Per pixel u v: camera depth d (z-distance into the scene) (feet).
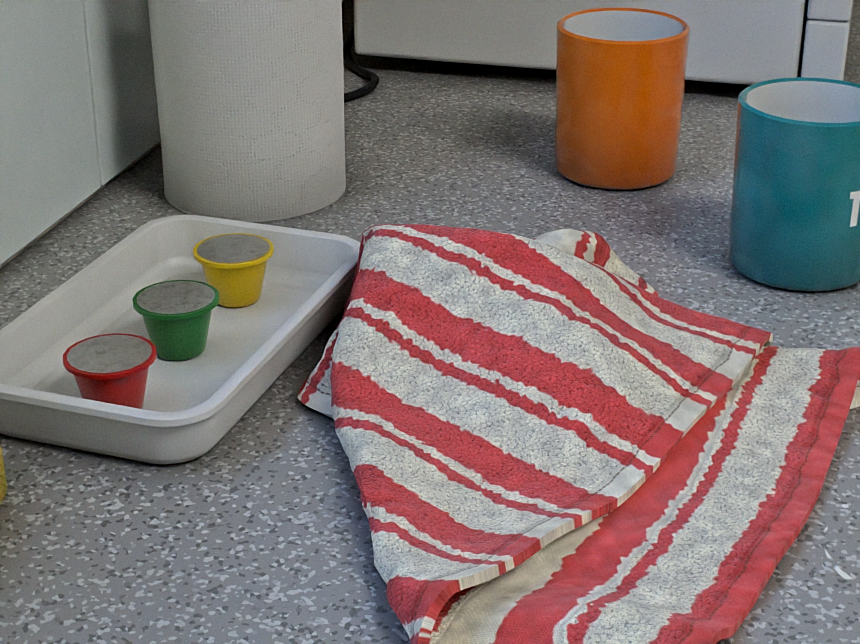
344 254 2.660
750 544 1.971
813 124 2.549
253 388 2.290
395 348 2.283
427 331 2.299
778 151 2.593
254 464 2.188
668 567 1.936
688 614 1.841
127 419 2.123
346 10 4.395
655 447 2.131
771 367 2.356
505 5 3.690
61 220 3.012
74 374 2.216
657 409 2.180
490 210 3.039
